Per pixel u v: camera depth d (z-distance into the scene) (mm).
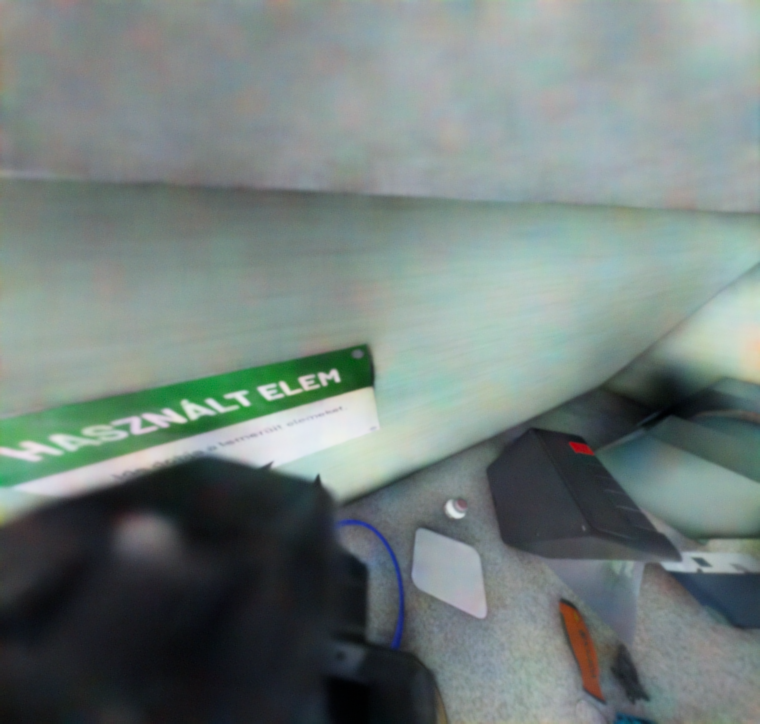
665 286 253
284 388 113
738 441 270
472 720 187
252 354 95
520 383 290
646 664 206
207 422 108
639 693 188
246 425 121
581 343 275
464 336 153
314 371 113
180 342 79
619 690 195
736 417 367
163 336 75
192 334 79
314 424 149
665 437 283
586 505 177
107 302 63
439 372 176
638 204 119
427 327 130
